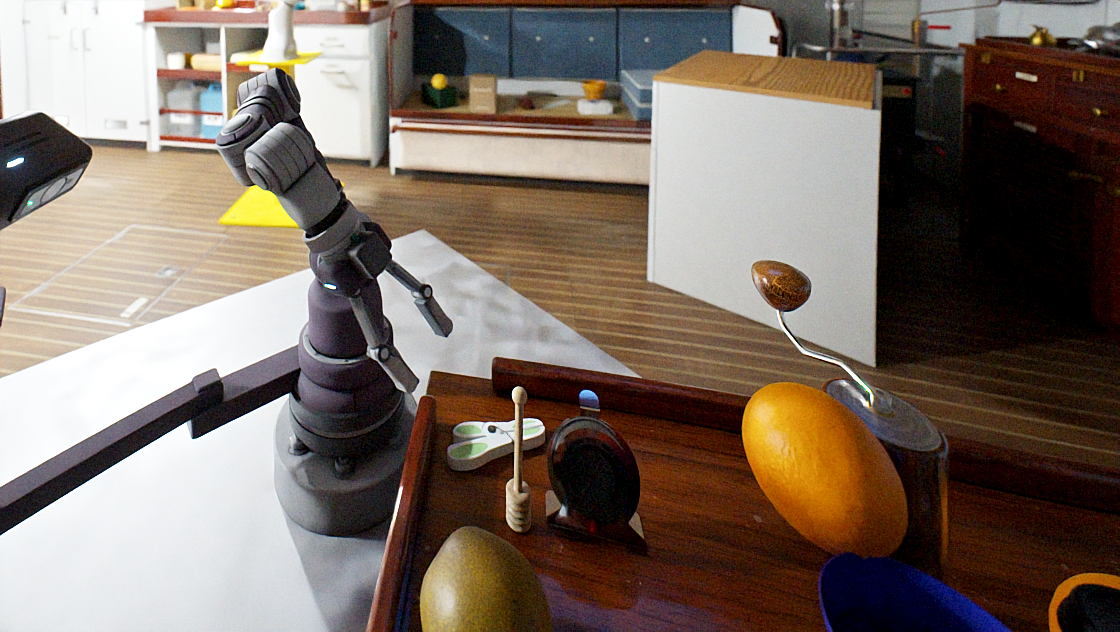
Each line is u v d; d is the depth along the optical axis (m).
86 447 0.490
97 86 3.600
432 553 0.423
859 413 0.369
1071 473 0.470
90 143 3.702
